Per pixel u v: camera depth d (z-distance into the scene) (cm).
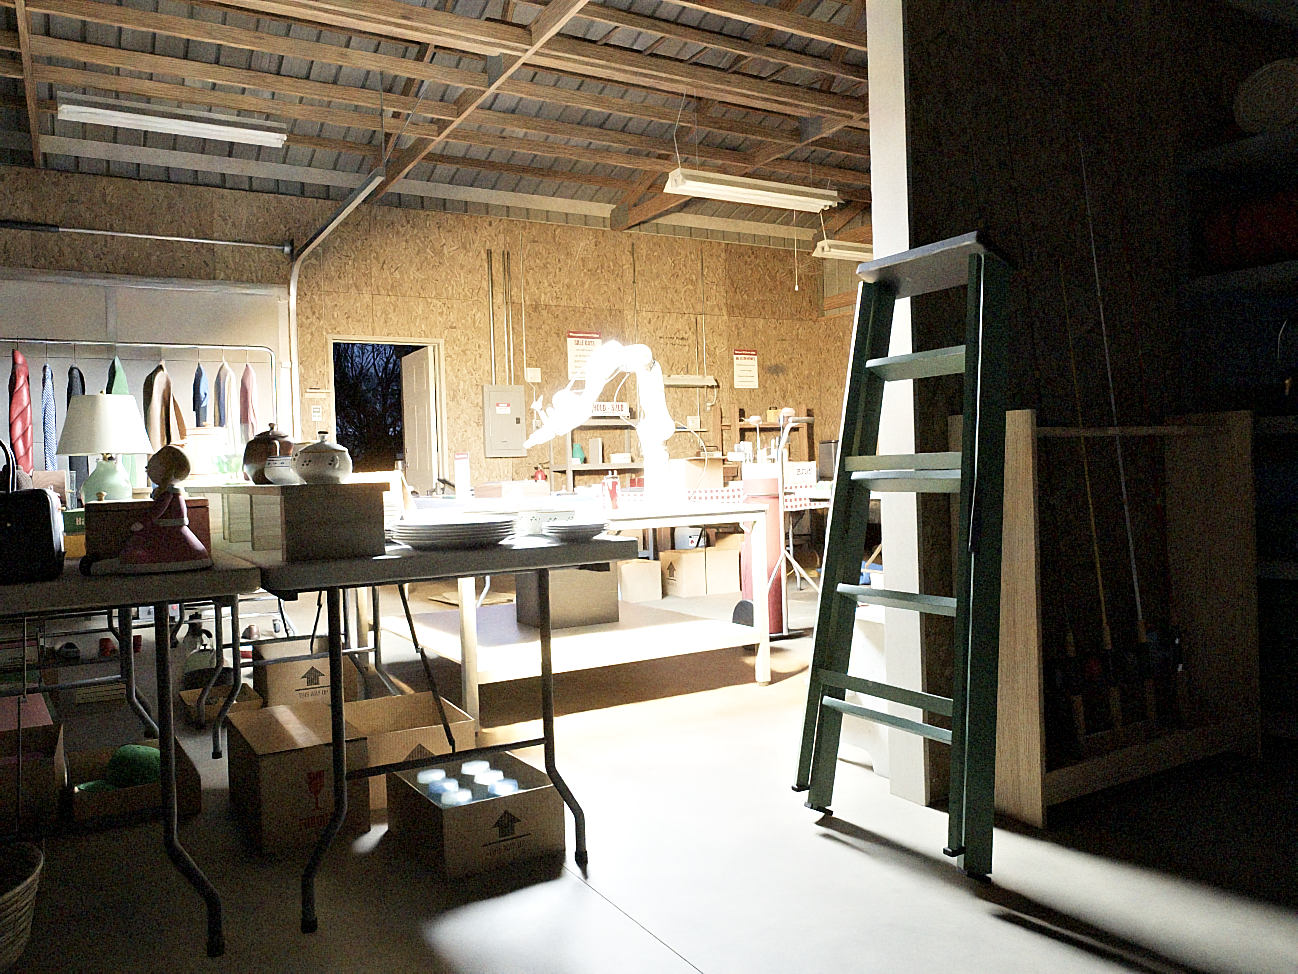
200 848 238.5
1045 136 276.3
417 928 192.6
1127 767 250.0
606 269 942.1
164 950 186.9
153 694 415.6
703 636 378.7
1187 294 303.6
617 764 295.4
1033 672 233.7
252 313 773.3
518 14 698.1
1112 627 290.5
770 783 273.1
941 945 179.0
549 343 911.4
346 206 632.7
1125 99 294.9
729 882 209.1
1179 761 261.4
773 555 495.2
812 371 1070.4
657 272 971.0
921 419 251.2
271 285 786.5
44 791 249.5
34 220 706.2
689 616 430.6
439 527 191.9
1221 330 320.1
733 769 286.8
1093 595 286.1
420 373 894.6
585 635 389.9
